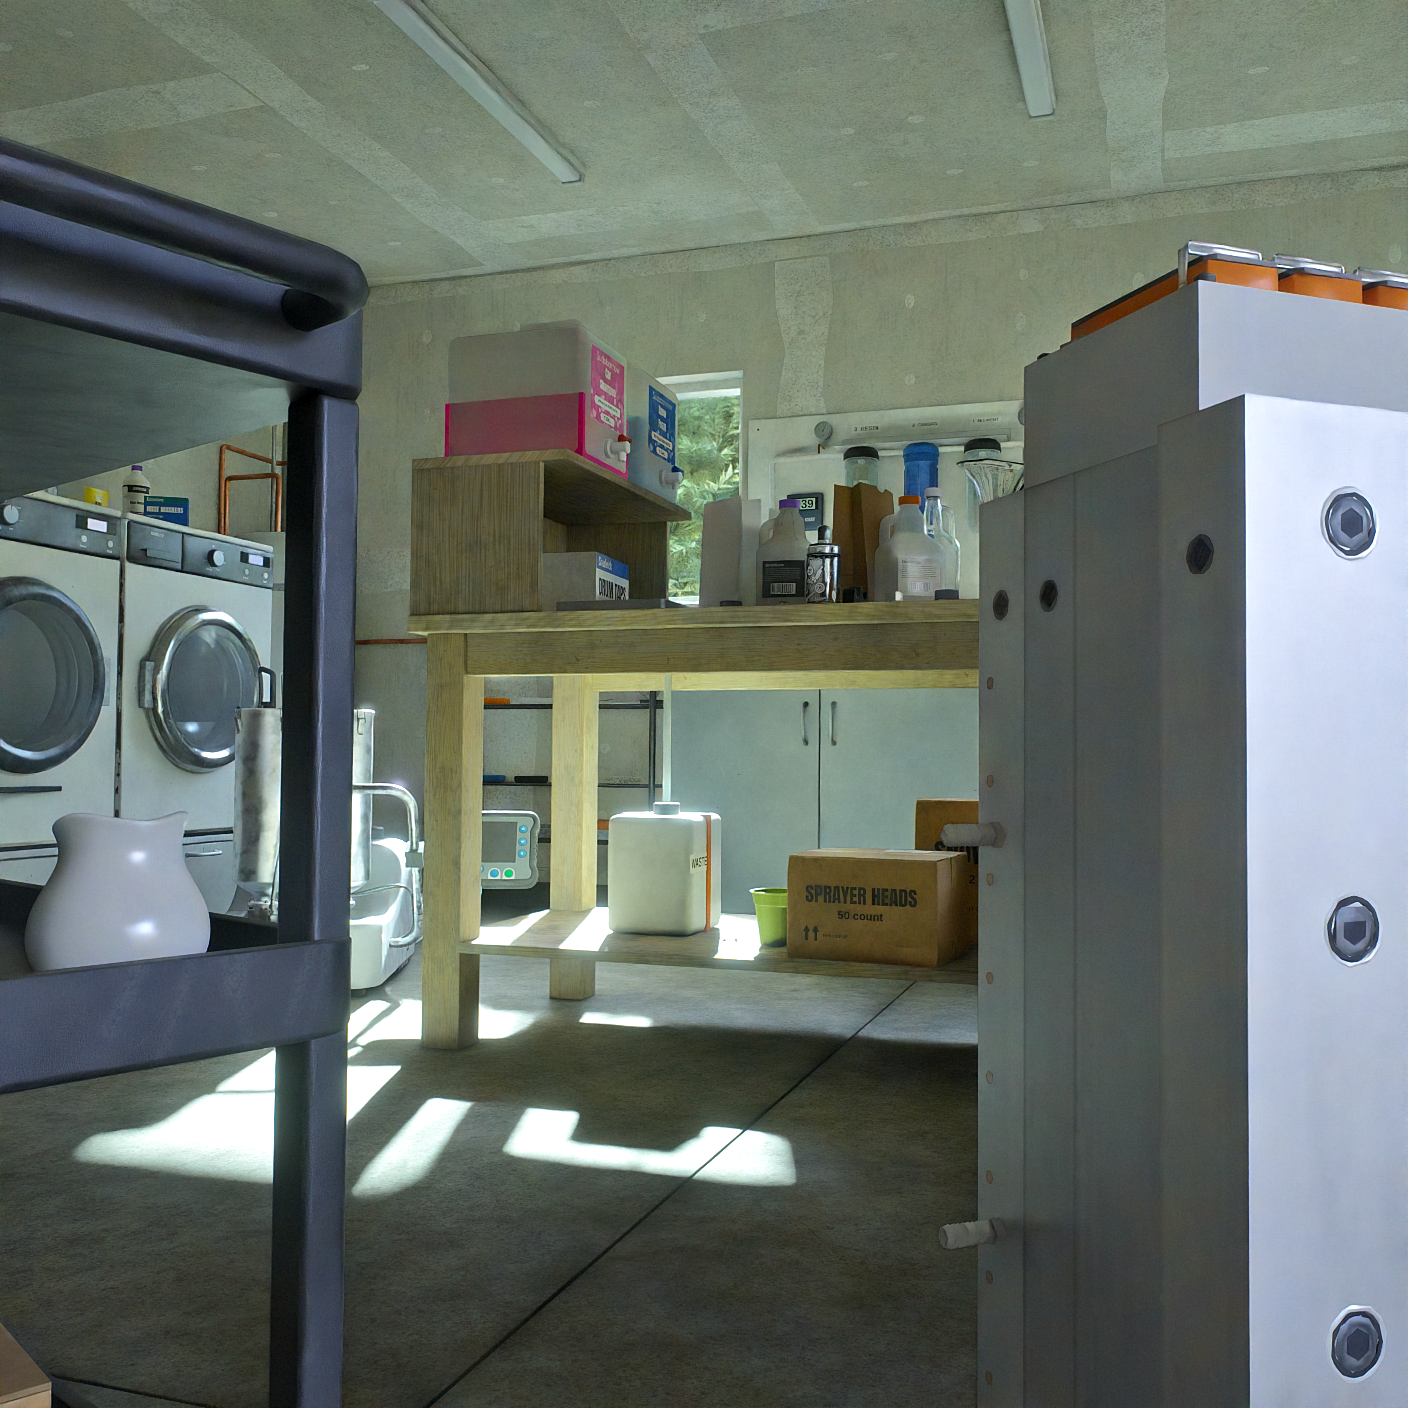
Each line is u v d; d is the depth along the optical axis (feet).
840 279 16.713
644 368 17.512
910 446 15.850
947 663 8.186
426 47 12.103
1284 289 2.297
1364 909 1.957
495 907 17.616
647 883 9.563
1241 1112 1.896
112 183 1.857
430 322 18.556
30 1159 6.612
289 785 2.429
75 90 13.333
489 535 9.085
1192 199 15.416
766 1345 4.597
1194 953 1.996
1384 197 14.776
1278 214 15.117
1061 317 15.839
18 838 11.864
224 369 2.266
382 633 18.624
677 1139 7.052
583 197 15.791
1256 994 1.892
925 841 9.441
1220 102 13.378
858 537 9.182
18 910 3.296
